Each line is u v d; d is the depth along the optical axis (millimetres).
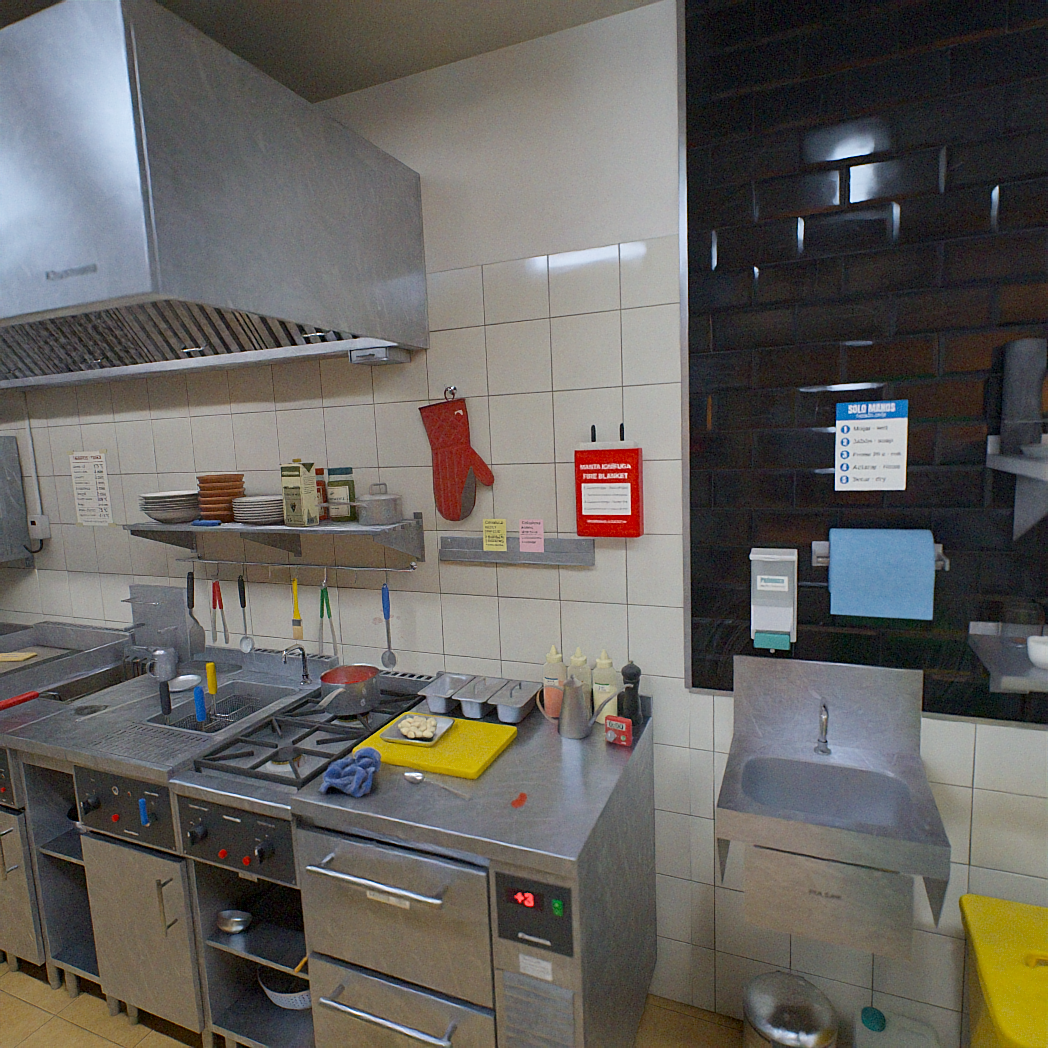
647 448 1812
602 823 1433
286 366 2248
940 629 1599
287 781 1627
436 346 2018
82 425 2683
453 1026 1446
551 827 1379
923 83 1467
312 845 1548
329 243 1592
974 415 1514
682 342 1733
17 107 1227
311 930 1587
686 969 1978
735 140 1629
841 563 1512
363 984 1545
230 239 1319
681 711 1876
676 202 1698
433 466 2035
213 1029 1817
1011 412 1419
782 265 1627
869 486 1613
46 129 1206
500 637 2069
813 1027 1569
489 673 2103
